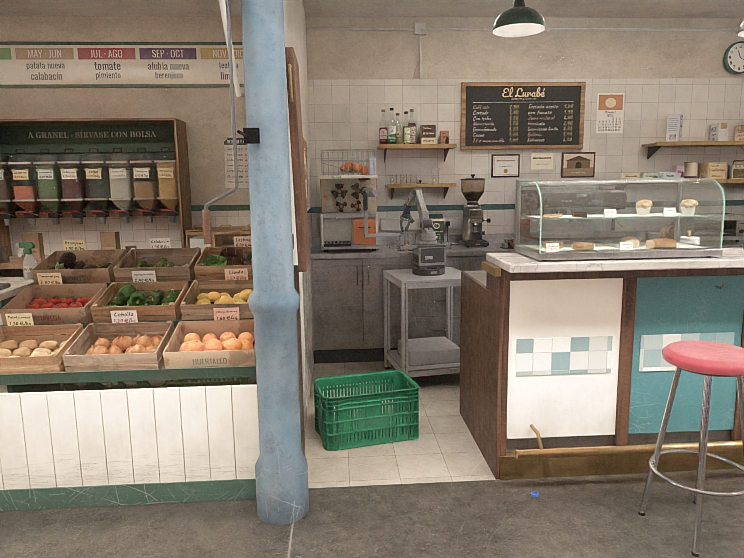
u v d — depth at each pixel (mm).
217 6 4483
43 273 3053
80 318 2834
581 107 5009
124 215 4711
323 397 3115
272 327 2361
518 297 2700
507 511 2550
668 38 5003
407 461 3022
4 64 4686
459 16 4844
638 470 2861
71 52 4704
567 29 4914
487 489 2735
